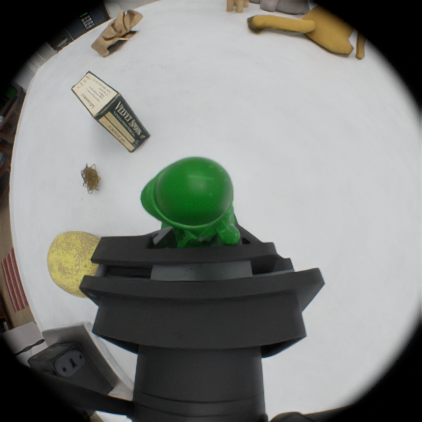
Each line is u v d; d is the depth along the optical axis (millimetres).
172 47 236
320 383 149
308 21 181
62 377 97
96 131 216
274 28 220
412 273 157
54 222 203
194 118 207
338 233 180
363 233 177
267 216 188
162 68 226
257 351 55
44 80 275
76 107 231
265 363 165
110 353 175
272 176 193
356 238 177
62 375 98
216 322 53
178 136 205
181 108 210
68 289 126
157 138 206
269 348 83
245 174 195
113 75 234
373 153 189
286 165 194
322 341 163
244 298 57
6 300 921
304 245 182
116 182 203
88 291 62
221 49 227
